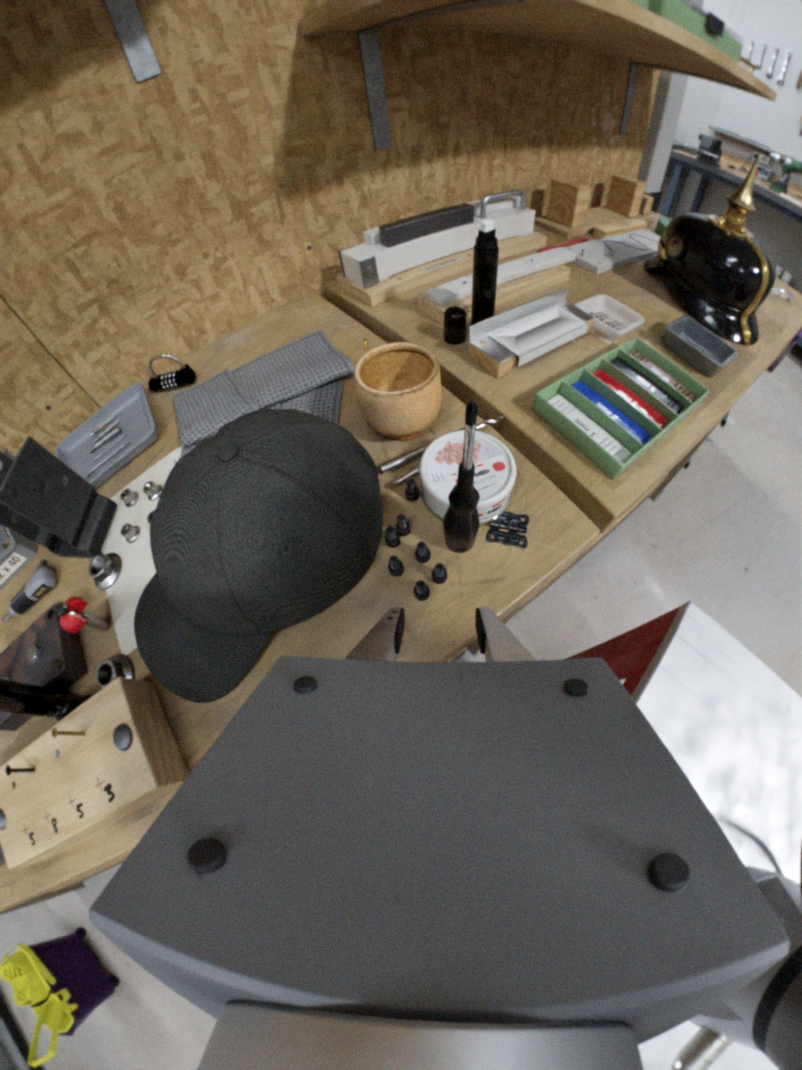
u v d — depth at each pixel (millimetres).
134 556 339
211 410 388
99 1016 546
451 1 137
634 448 314
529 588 283
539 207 596
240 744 68
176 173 283
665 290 458
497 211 488
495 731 71
